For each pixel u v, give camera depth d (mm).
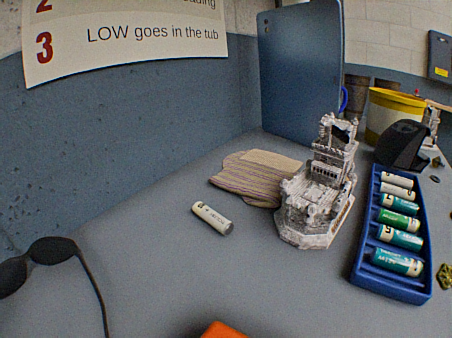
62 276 123
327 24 210
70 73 139
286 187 164
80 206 187
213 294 124
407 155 198
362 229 156
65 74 135
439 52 764
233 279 134
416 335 57
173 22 210
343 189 155
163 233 180
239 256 153
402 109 246
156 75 224
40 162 140
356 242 148
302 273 132
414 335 58
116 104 195
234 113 375
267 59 329
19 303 79
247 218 193
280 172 246
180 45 231
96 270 137
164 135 263
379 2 967
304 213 143
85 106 167
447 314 54
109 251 157
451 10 495
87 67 151
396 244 126
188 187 249
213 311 112
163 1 186
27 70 101
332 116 168
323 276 126
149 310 110
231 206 211
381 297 97
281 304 112
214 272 141
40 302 91
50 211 156
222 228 169
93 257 149
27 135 122
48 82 126
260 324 101
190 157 315
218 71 308
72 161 170
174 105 261
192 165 302
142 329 96
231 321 105
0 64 75
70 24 118
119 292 121
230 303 117
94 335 84
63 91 142
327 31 216
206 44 264
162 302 117
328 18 204
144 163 249
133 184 242
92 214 202
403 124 205
